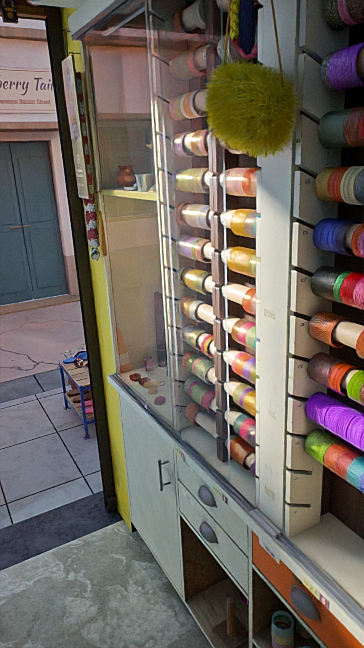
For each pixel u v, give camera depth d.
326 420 1.040
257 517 1.261
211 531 1.593
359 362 1.084
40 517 2.622
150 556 2.328
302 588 1.195
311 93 0.882
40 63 5.891
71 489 2.831
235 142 0.905
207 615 1.907
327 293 0.966
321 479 1.206
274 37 0.902
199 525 1.684
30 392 4.068
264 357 1.133
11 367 4.588
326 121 0.883
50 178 6.412
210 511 1.580
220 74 0.920
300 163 0.912
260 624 1.498
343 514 1.237
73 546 2.413
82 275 2.195
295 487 1.165
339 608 1.018
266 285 1.071
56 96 1.981
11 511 2.679
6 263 6.418
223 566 1.577
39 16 1.830
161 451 1.868
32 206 6.385
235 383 1.392
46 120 6.091
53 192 6.478
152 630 1.968
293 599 1.196
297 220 0.969
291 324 1.029
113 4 1.386
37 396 3.987
